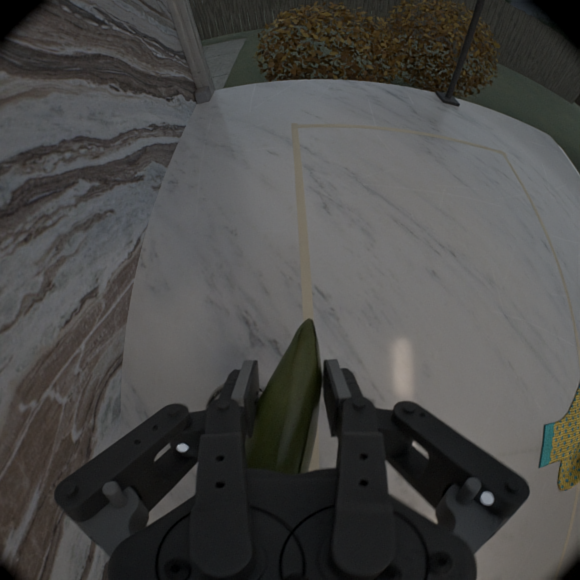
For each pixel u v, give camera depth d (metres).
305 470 0.097
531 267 0.305
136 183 0.334
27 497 0.100
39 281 0.170
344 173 0.382
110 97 0.220
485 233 0.331
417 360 0.283
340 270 0.327
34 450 0.131
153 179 0.382
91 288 0.254
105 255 0.279
